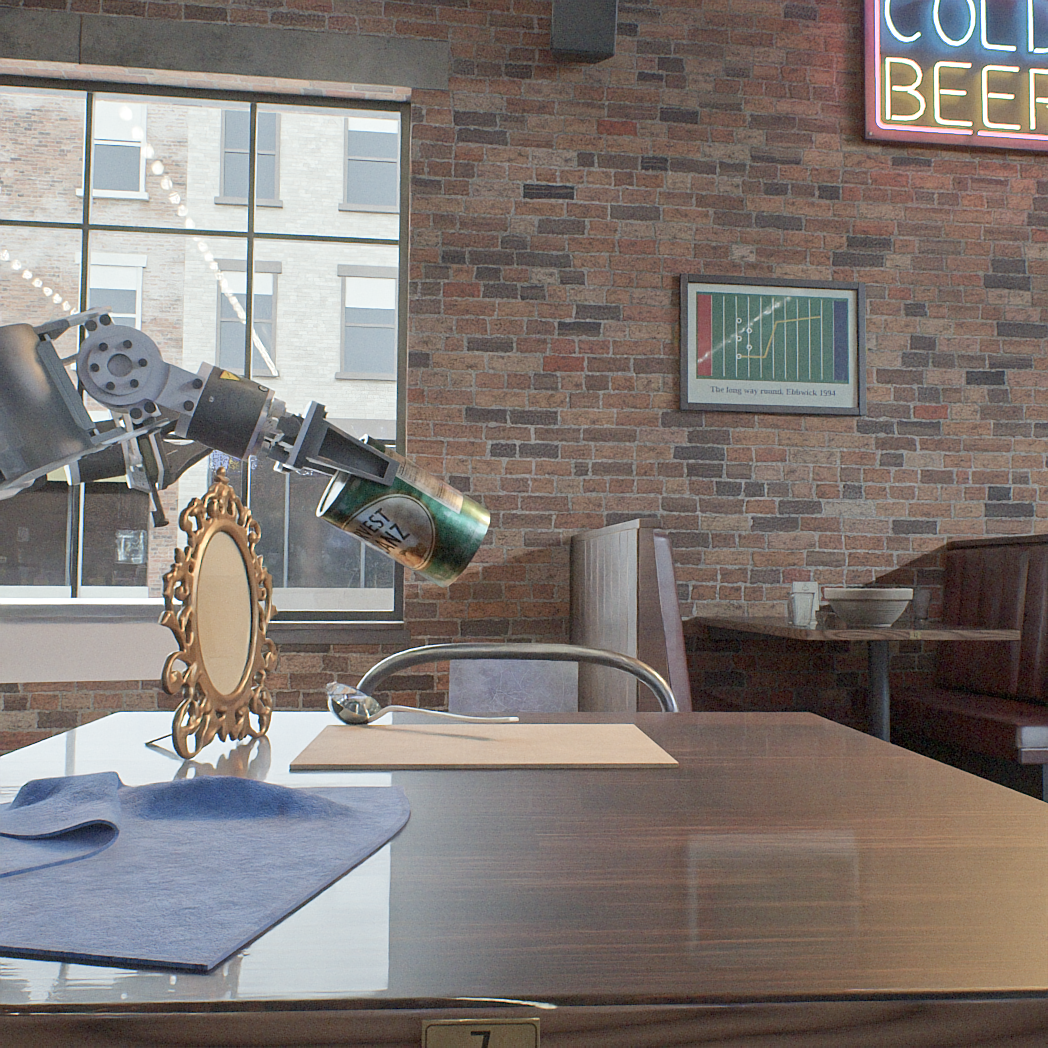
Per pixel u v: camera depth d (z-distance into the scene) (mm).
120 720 1010
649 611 3068
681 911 436
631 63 4416
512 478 4252
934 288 4547
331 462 678
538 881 478
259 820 584
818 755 834
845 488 4442
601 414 4316
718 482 4368
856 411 4440
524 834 566
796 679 4368
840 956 384
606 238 4360
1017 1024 352
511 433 4261
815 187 4497
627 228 4374
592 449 4303
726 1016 346
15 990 347
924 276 4543
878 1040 348
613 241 4363
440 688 4167
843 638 3148
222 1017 336
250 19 4209
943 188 4578
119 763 775
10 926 404
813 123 4512
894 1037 349
